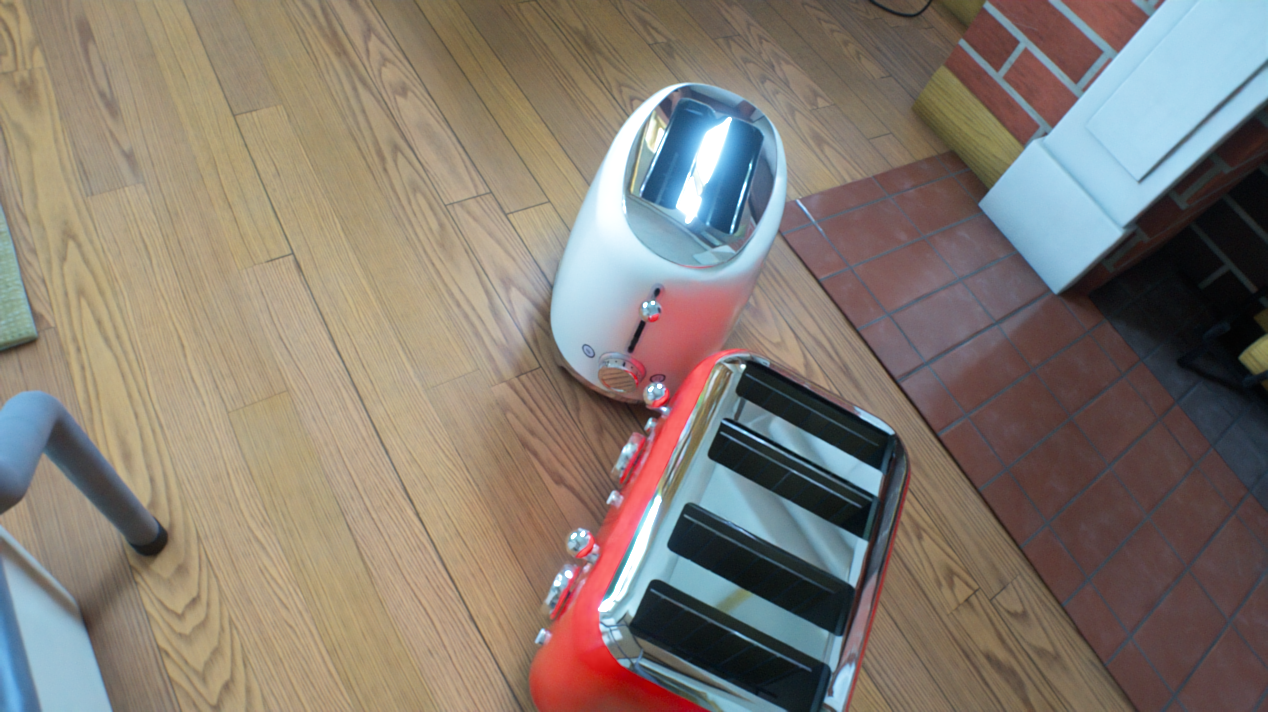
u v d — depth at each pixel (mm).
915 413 863
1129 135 887
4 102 743
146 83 807
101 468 451
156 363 650
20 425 322
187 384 649
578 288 681
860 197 1026
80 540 558
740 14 1197
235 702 535
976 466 842
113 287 674
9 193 691
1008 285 1022
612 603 461
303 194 788
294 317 713
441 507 660
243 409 653
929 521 792
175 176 755
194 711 523
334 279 746
